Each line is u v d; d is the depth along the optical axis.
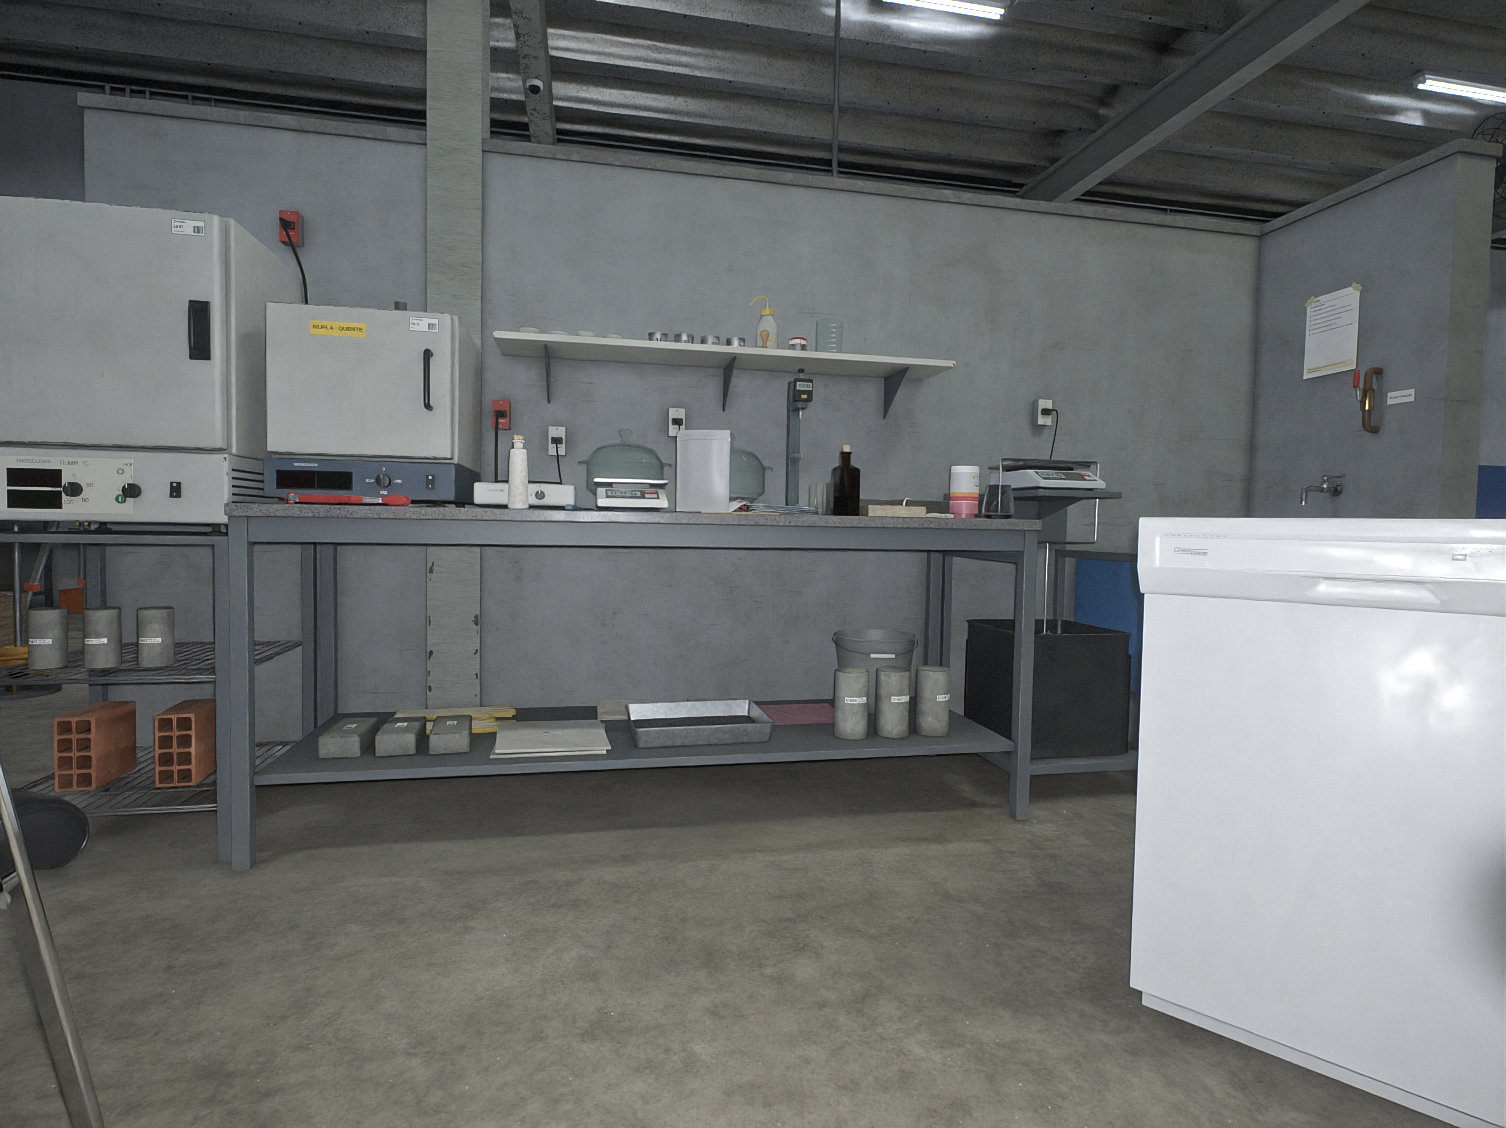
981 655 2.751
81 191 6.792
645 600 2.766
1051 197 8.024
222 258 1.904
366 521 1.917
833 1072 1.230
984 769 2.797
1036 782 2.663
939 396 2.958
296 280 2.348
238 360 1.968
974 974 1.508
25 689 3.679
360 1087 1.179
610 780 2.604
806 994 1.433
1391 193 2.686
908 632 2.975
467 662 2.634
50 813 0.960
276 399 1.986
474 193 2.573
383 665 2.599
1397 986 1.118
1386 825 1.123
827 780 2.645
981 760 2.905
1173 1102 1.178
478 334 2.595
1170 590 1.292
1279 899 1.211
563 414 2.681
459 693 2.633
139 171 2.394
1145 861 1.337
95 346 1.840
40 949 0.914
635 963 1.524
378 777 1.963
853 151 8.105
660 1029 1.327
